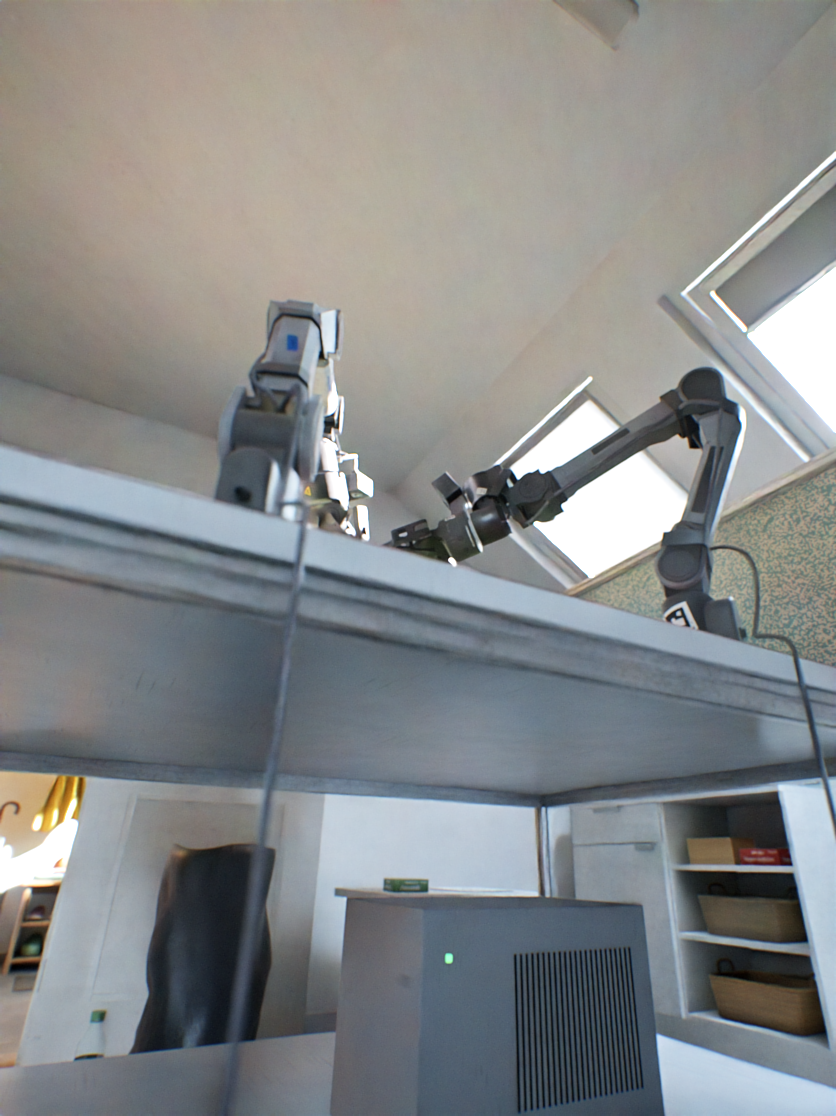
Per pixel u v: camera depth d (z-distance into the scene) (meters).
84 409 2.669
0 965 3.512
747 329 2.025
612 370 2.275
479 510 0.968
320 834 2.294
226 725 0.990
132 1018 1.918
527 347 2.372
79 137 1.711
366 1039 0.884
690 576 0.761
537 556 3.177
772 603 1.406
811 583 1.335
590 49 1.507
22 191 1.852
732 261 1.906
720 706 0.672
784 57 1.515
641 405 2.316
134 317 2.278
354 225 1.934
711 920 2.277
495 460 2.935
